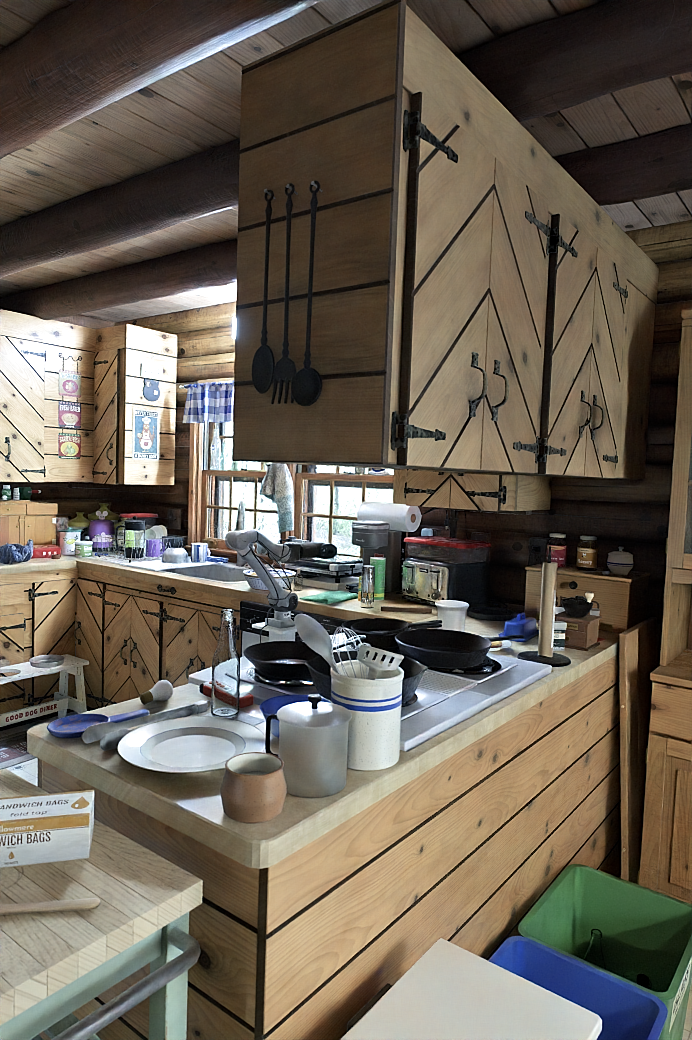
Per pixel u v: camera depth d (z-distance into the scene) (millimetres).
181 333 4290
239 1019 1047
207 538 4209
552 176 1742
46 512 4137
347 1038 1043
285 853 1020
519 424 1639
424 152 1237
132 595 3586
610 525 2723
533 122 1888
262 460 1395
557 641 2177
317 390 1291
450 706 1559
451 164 1313
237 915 1038
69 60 1465
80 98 1553
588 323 1966
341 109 1248
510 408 1594
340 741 1139
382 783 1217
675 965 1799
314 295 1305
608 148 1965
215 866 1065
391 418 1252
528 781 1771
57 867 1010
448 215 1317
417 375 1268
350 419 1257
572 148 2027
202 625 3247
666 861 2213
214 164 2042
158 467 4211
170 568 3624
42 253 2707
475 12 1456
